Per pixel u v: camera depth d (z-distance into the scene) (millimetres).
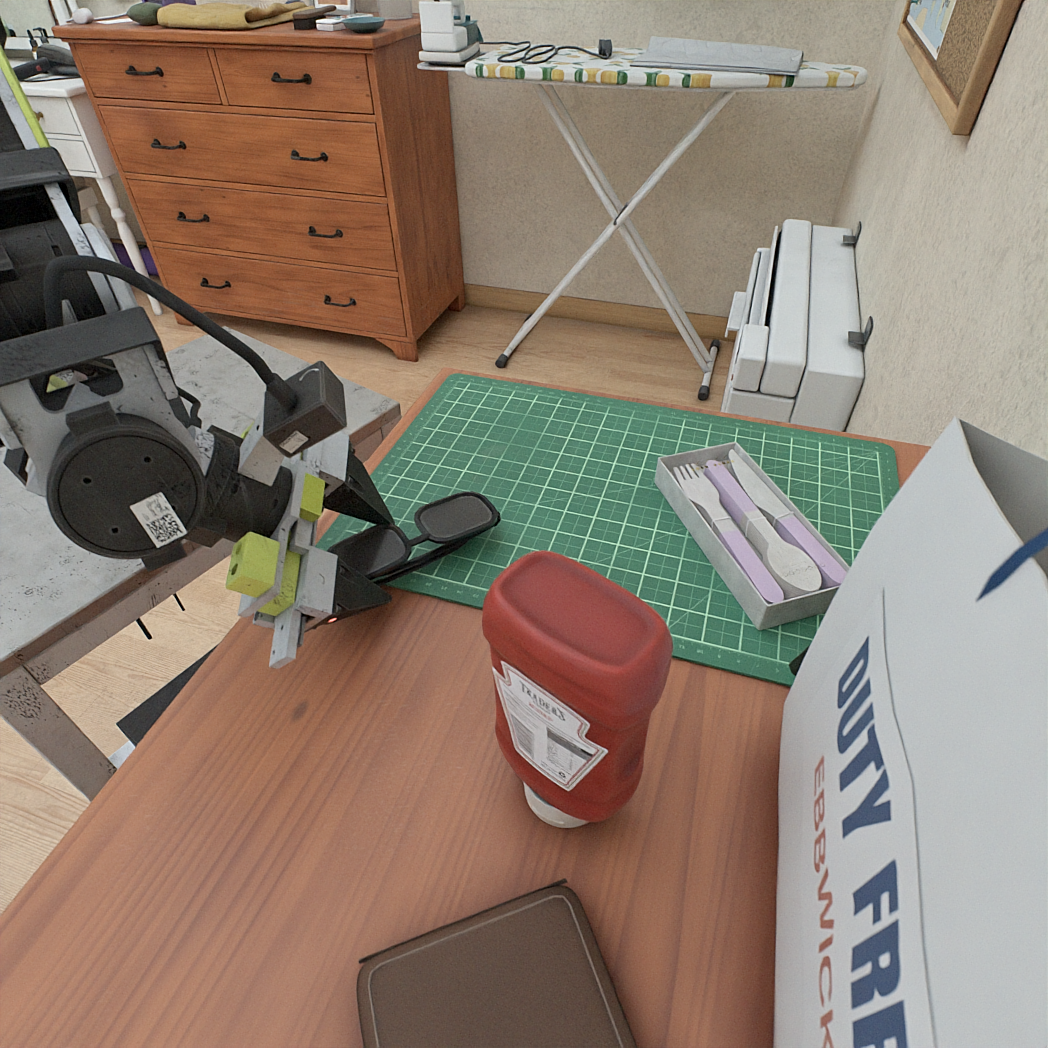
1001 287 597
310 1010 309
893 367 919
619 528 541
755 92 1873
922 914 179
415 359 2276
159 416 334
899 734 218
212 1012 309
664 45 1732
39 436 309
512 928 316
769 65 1583
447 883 349
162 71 1879
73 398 319
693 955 324
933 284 811
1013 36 707
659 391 2134
